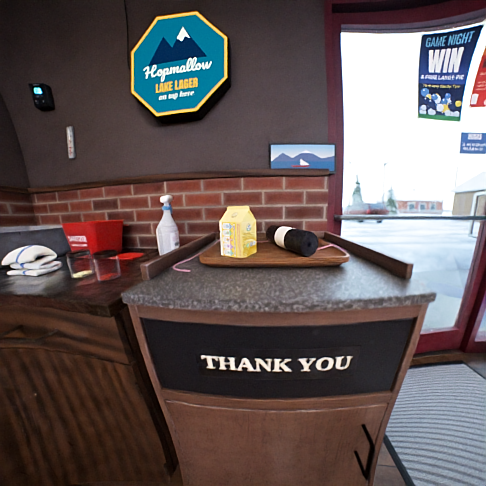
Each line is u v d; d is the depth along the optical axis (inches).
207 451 13.73
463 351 36.36
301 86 27.11
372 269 14.29
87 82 28.14
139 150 30.29
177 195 30.97
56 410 15.67
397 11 25.30
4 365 14.68
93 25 26.28
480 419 24.51
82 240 23.30
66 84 28.35
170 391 12.32
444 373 31.54
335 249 18.17
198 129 29.23
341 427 12.21
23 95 29.13
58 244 24.73
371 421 11.98
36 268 16.45
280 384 11.66
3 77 28.75
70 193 31.92
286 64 26.50
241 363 11.39
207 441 13.37
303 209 30.38
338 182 31.62
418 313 9.98
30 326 13.56
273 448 13.13
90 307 11.85
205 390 12.17
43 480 17.70
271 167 29.43
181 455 14.23
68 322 13.10
